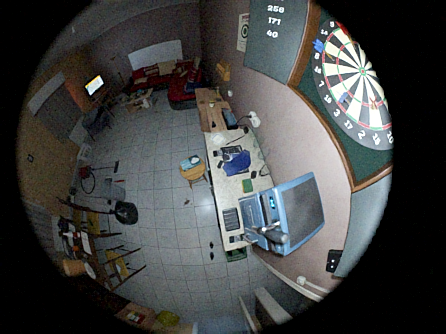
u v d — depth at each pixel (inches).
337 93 4.60
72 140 61.18
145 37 67.44
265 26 6.90
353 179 3.63
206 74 78.47
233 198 25.18
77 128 68.44
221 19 25.21
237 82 38.69
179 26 65.59
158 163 69.35
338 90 4.24
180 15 50.56
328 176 9.24
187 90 75.69
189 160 47.68
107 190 49.28
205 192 59.52
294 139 17.51
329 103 6.56
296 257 10.91
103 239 37.90
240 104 41.81
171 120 89.26
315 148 12.18
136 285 22.03
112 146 78.85
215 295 23.24
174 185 61.89
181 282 29.74
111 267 18.39
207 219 51.79
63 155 47.49
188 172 47.46
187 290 25.99
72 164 60.90
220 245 43.71
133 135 83.40
